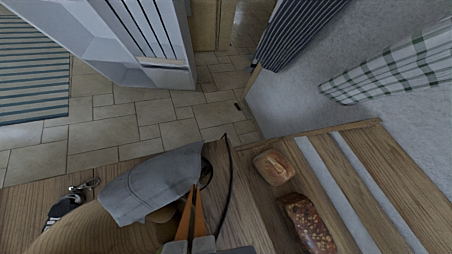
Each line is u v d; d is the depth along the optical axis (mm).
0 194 249
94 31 854
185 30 748
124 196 185
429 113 272
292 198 523
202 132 1105
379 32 301
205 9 1068
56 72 1132
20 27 1275
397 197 336
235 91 1344
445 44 196
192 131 1095
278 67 572
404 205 328
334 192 580
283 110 733
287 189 594
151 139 1018
